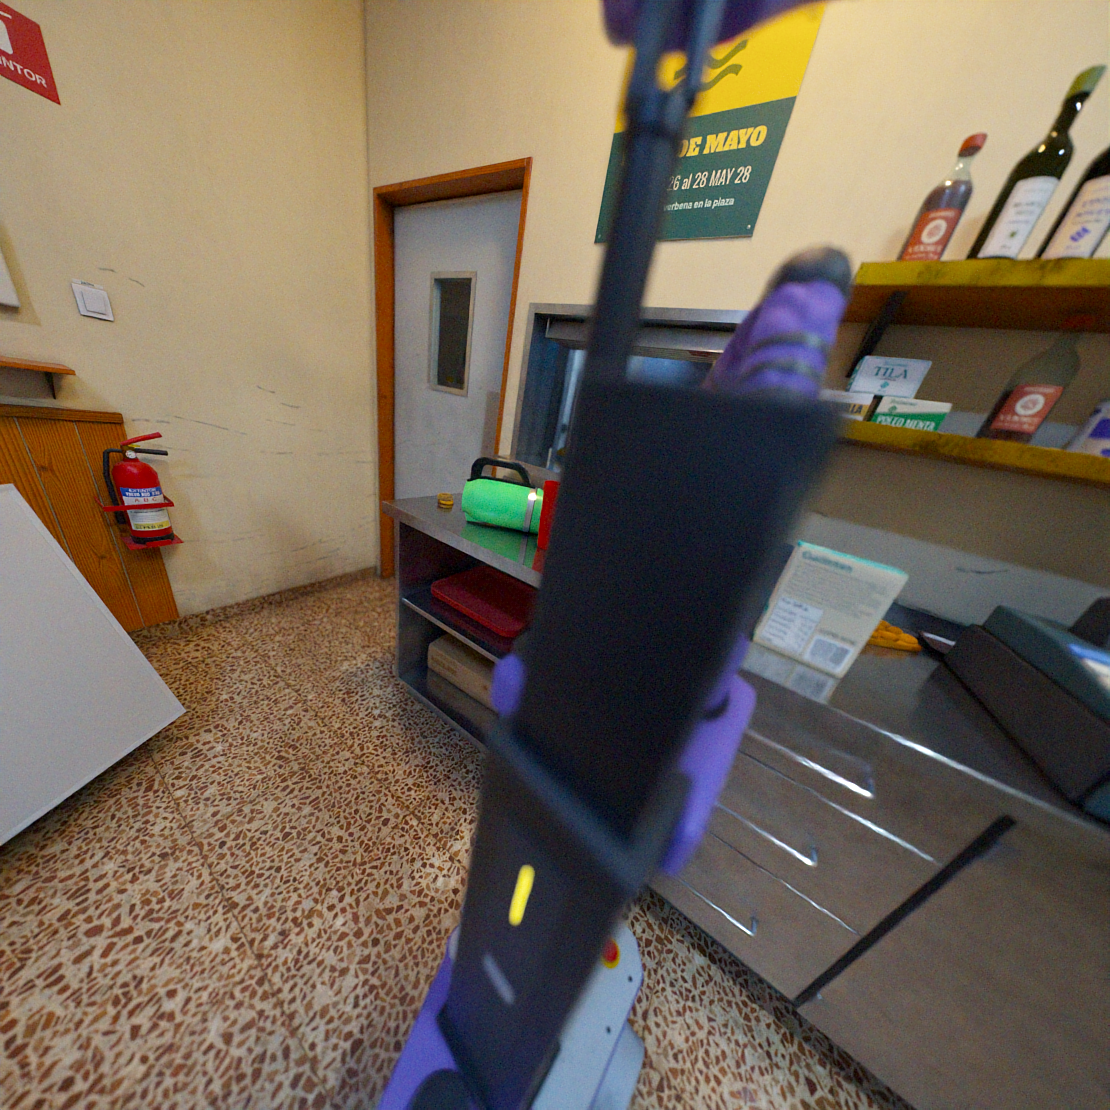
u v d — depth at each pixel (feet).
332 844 3.228
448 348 13.544
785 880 2.328
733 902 2.593
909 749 1.701
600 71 3.334
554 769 0.944
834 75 2.580
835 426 0.444
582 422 0.680
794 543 3.434
